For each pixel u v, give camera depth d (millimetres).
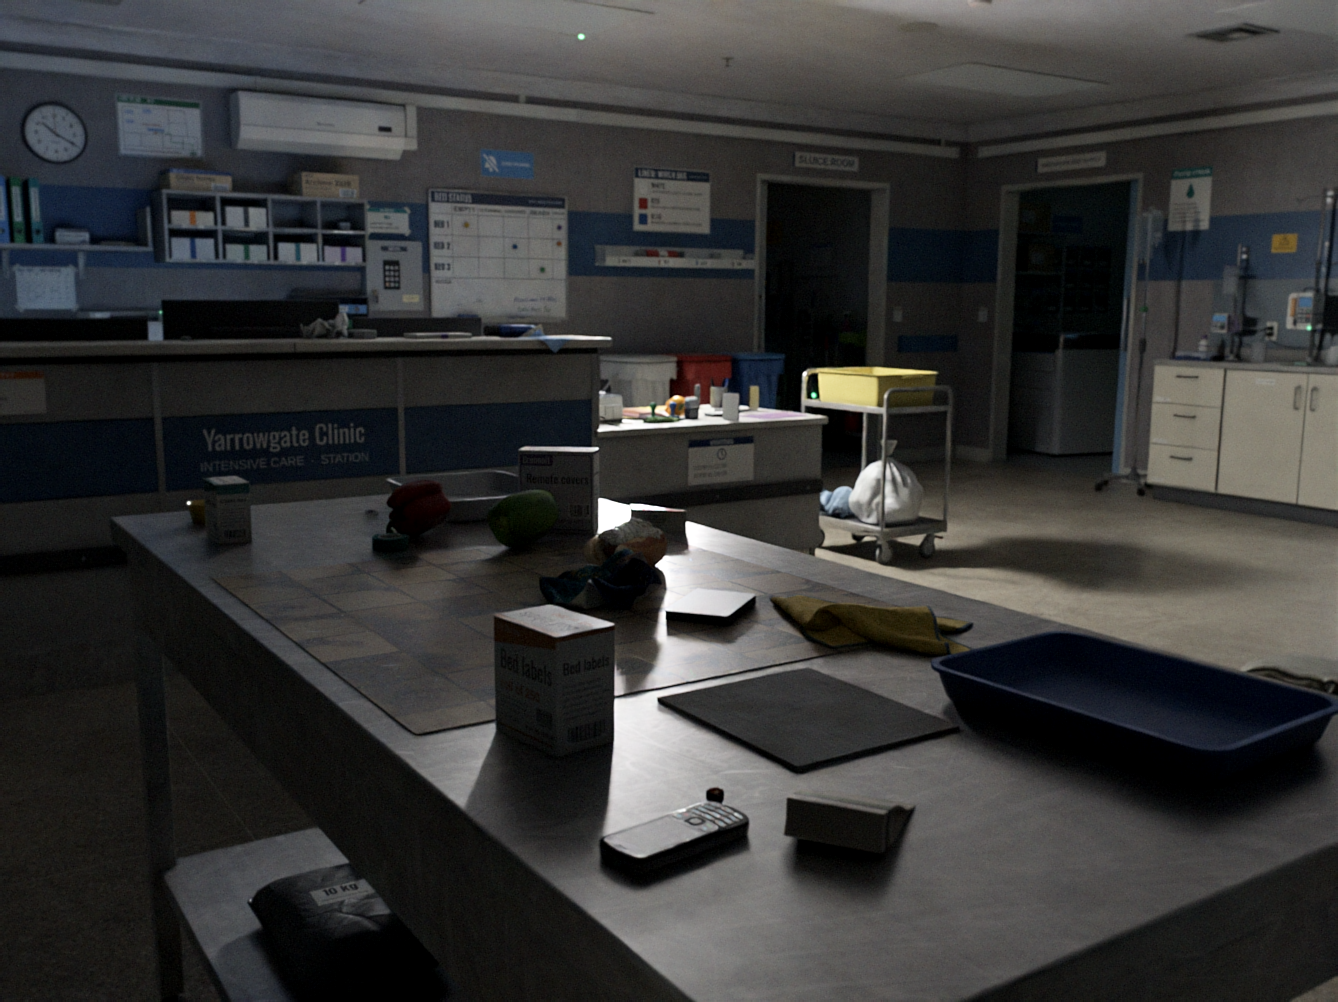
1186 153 8183
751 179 8668
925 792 922
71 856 2790
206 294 6798
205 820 2987
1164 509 7614
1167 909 746
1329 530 6936
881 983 663
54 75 6251
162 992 2167
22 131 6184
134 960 2353
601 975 724
